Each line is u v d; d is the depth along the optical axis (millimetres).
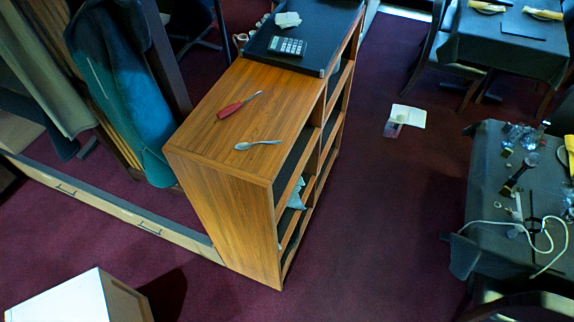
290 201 1708
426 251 2081
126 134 1114
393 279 1977
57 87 1225
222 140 1039
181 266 2028
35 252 2077
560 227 1361
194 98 2430
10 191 2353
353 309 1876
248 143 1023
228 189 1053
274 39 1316
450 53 2348
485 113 2814
